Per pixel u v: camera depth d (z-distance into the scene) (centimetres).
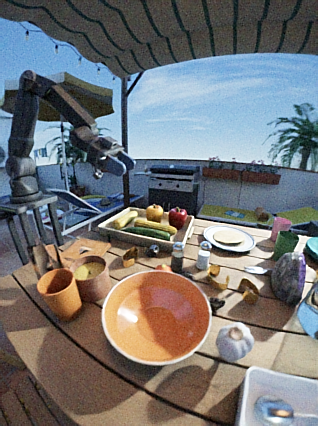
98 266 34.2
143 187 301.3
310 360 13.7
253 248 49.1
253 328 22.2
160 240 48.6
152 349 19.3
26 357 15.8
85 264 34.5
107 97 195.3
